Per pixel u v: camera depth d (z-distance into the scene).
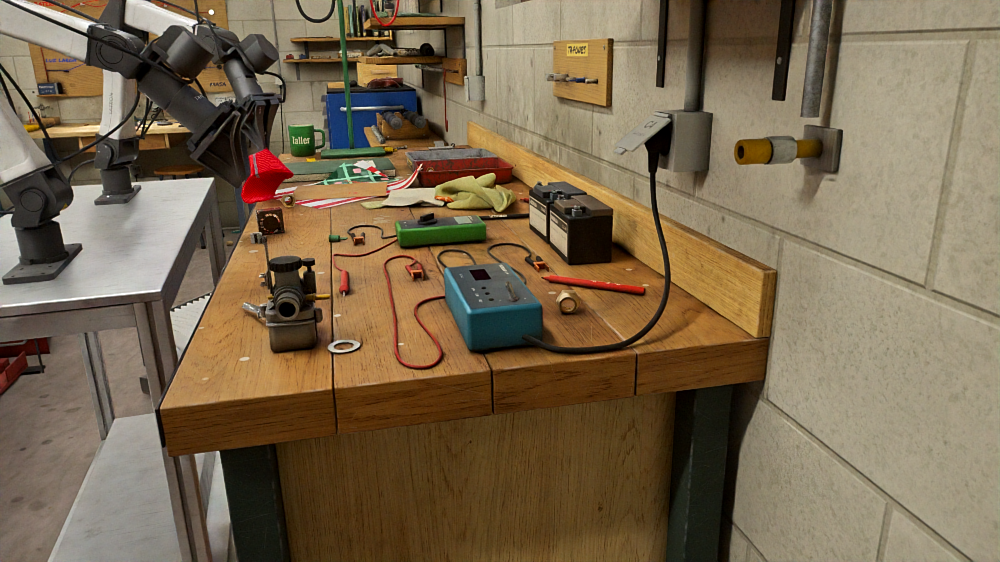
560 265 1.091
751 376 0.820
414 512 0.872
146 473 1.697
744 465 0.890
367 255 1.165
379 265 1.109
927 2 0.561
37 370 2.836
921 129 0.577
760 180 0.803
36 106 4.481
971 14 0.524
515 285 0.838
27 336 1.014
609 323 0.860
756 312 0.798
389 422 0.735
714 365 0.804
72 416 2.493
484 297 0.800
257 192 1.623
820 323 0.722
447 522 0.887
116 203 1.650
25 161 1.101
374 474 0.844
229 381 0.728
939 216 0.567
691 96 0.903
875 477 0.664
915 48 0.576
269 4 4.720
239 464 0.749
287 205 1.534
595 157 1.310
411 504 0.868
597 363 0.769
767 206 0.794
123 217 1.515
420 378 0.728
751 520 0.886
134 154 1.714
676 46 0.969
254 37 1.503
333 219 1.418
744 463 0.890
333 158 2.219
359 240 1.234
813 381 0.741
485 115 2.232
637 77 1.100
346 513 0.852
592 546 0.949
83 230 1.409
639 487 0.937
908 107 0.588
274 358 0.780
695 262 0.927
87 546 1.450
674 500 0.936
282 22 4.770
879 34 0.612
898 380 0.625
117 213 1.554
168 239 1.328
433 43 3.195
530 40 1.663
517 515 0.908
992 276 0.525
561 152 1.506
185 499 1.158
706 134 0.897
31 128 4.167
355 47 4.917
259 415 0.701
